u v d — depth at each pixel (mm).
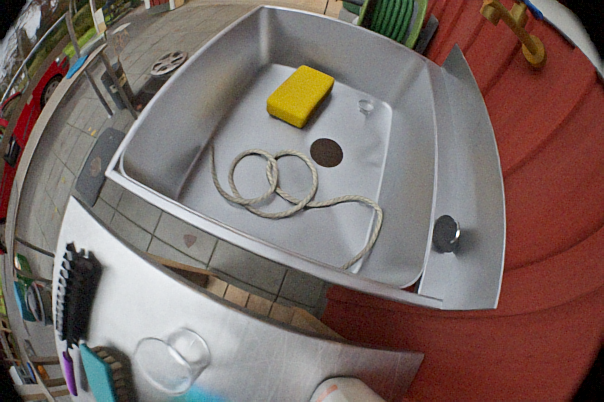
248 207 428
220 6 1923
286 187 460
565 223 59
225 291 827
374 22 467
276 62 570
